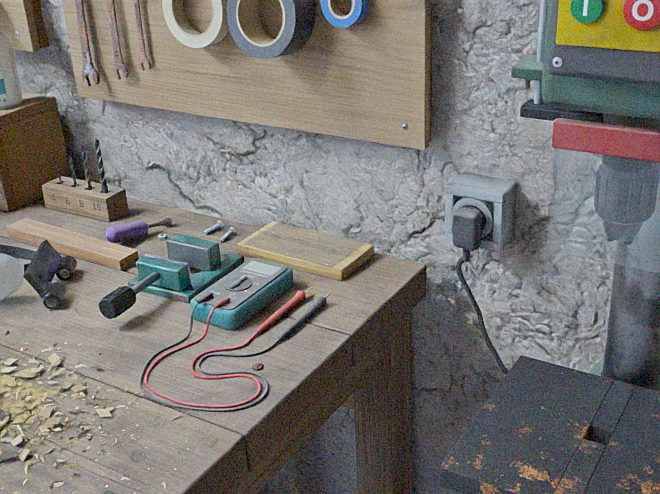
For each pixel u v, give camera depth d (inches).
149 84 55.91
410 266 50.31
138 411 38.90
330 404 46.18
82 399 39.91
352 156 52.17
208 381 40.81
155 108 58.70
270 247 51.80
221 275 49.77
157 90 55.75
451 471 30.38
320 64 48.41
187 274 48.02
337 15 45.41
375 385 52.25
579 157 44.38
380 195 51.77
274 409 38.78
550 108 27.33
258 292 46.02
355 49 46.84
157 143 59.69
